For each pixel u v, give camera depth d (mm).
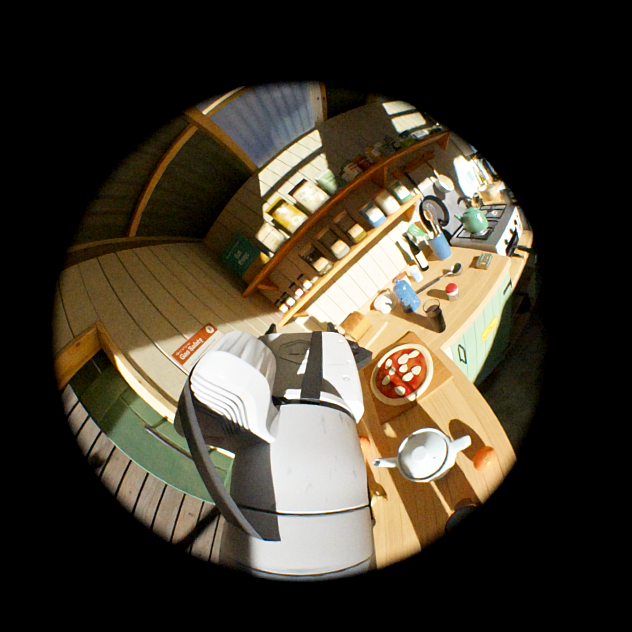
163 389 248
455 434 199
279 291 974
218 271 760
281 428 59
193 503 333
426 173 438
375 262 836
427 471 115
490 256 273
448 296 449
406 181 524
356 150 468
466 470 102
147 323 296
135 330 254
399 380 463
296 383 99
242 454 52
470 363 458
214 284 662
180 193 449
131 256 314
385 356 589
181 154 230
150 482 252
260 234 681
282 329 868
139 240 373
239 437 54
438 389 330
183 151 220
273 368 53
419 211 614
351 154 493
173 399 255
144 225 405
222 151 379
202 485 204
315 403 76
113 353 172
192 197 546
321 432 57
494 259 262
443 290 516
